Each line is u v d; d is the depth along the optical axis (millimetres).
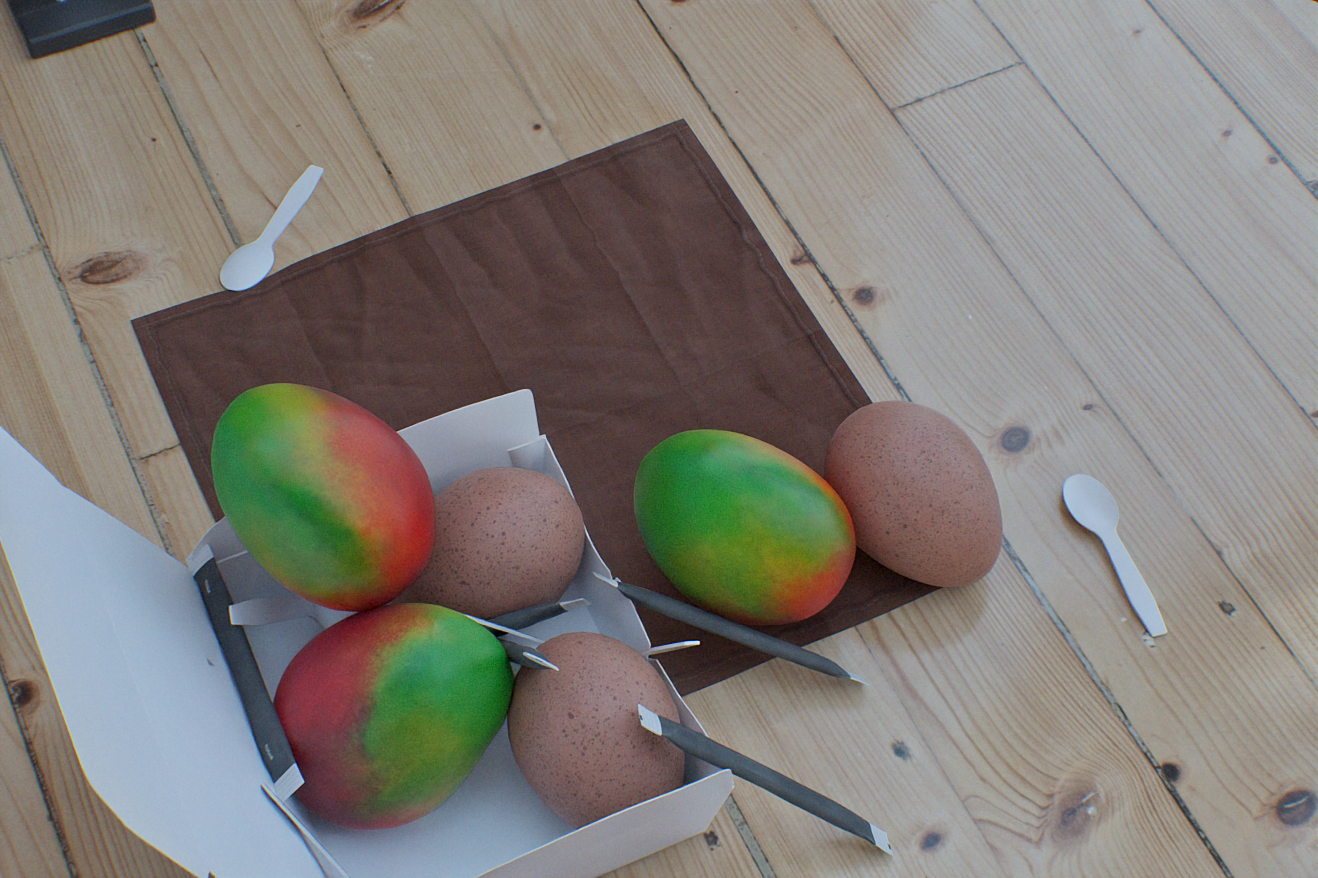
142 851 803
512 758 822
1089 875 795
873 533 835
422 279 958
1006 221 976
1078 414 915
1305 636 852
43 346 939
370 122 1014
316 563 755
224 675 785
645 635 813
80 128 1013
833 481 843
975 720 832
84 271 963
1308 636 852
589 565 845
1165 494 891
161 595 774
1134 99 1019
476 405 833
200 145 1006
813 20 1050
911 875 796
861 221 977
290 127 1012
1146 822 807
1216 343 936
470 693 763
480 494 818
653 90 1024
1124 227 974
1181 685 840
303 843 755
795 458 826
